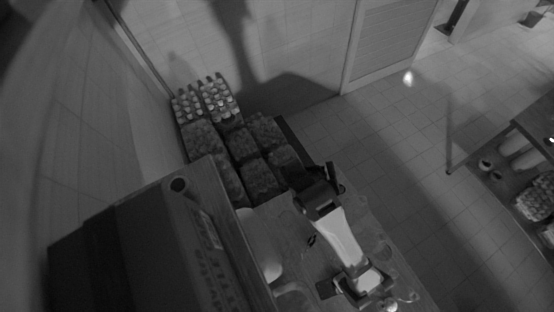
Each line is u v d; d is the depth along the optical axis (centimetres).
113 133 54.6
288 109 211.6
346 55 185.7
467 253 146.9
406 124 205.1
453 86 224.4
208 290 20.5
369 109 217.1
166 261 20.0
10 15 9.6
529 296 125.8
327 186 41.2
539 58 242.7
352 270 39.2
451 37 255.9
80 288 19.0
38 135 5.9
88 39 59.3
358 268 39.2
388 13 159.7
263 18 124.2
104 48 70.0
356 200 94.4
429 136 196.7
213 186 39.8
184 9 99.7
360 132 204.9
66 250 21.0
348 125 209.8
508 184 146.3
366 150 195.3
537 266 134.2
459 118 203.7
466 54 249.6
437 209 164.8
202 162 42.4
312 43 157.7
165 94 134.3
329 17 144.5
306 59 168.6
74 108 41.6
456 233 154.6
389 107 216.4
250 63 147.2
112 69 70.6
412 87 227.4
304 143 204.2
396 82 232.4
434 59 247.4
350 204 93.8
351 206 93.4
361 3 139.7
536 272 132.5
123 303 18.2
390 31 178.8
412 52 222.2
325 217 40.1
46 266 21.9
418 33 198.5
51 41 8.0
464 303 131.8
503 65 237.4
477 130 195.5
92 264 20.1
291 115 221.4
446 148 189.3
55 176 29.9
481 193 166.7
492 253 144.3
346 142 200.9
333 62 185.7
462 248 149.0
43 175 27.5
